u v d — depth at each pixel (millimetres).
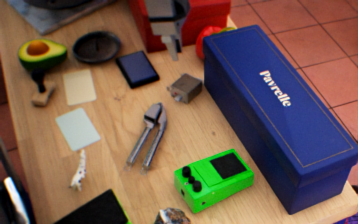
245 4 2710
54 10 1084
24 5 1084
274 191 874
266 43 930
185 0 823
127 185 841
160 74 1017
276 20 2655
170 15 813
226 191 839
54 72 980
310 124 817
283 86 863
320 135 806
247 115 852
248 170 857
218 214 834
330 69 2466
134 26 1103
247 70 876
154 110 922
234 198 858
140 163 873
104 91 966
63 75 977
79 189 816
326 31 2660
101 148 880
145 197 833
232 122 939
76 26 1079
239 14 2643
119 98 960
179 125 940
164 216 753
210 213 833
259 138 851
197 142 921
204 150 912
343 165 802
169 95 984
